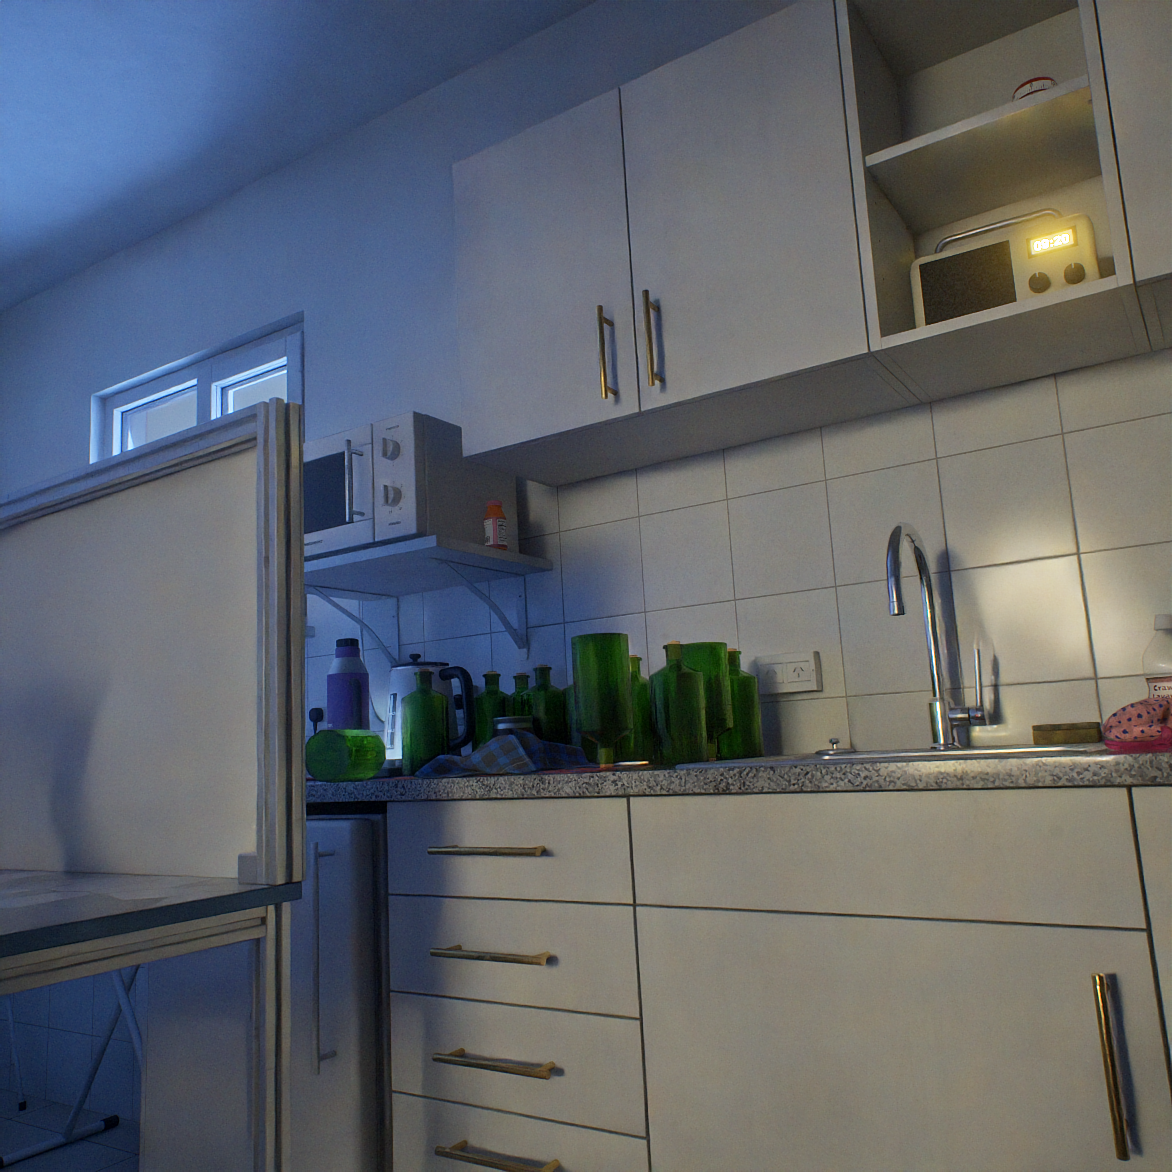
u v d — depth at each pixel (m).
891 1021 1.141
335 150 2.727
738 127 1.682
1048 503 1.645
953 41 1.739
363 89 2.536
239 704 1.372
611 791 1.328
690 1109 1.262
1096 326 1.465
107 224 3.098
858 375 1.610
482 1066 1.389
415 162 2.551
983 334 1.471
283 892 1.238
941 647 1.713
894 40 1.728
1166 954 1.005
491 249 1.958
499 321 1.927
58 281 3.438
